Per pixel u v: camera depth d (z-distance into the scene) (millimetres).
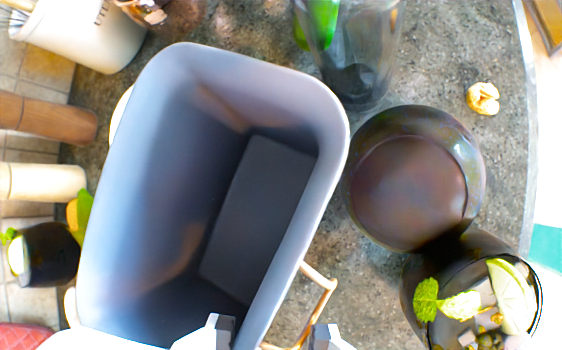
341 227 250
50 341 83
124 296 193
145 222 187
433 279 131
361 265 243
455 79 221
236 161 268
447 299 112
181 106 174
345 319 245
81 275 162
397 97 237
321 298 160
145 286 215
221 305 251
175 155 187
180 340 120
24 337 276
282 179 263
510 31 200
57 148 375
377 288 238
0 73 253
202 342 126
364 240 243
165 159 181
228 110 211
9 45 253
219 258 280
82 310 164
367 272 241
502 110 206
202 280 280
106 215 162
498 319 116
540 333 827
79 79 376
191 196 225
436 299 126
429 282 133
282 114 154
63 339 88
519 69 199
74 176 335
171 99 164
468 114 217
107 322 171
